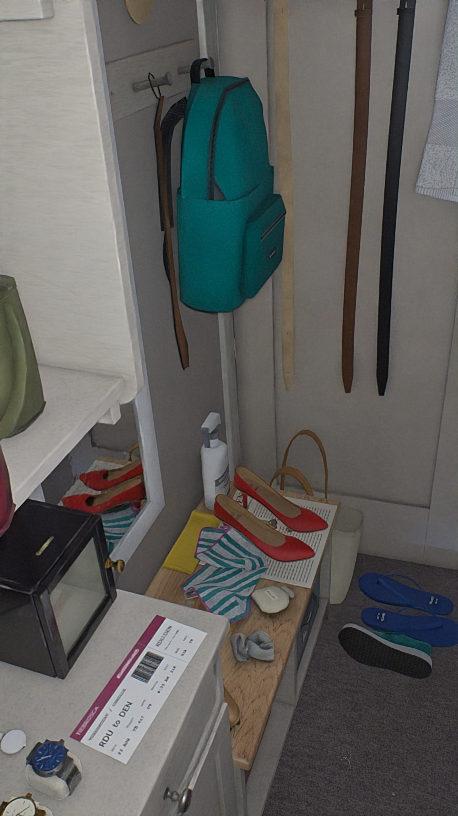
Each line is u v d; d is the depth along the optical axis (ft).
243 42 5.191
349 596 7.166
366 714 6.050
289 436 7.071
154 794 2.602
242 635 4.822
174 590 5.363
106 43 3.875
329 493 7.282
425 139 5.215
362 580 7.272
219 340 6.279
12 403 2.129
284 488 7.415
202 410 6.130
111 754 2.682
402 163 5.353
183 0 4.666
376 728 5.936
